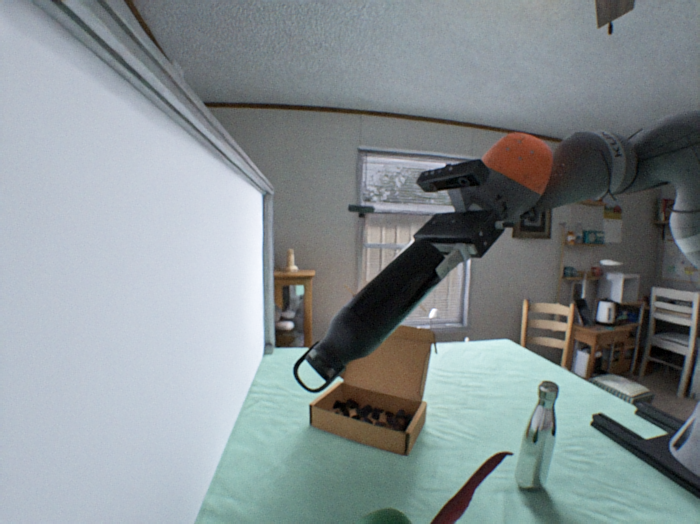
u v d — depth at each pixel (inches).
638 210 107.57
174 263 18.93
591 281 105.86
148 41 11.34
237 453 27.29
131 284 13.92
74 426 9.38
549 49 55.55
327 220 87.25
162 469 15.48
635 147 21.96
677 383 93.74
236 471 24.79
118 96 11.87
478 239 16.28
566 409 35.01
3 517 7.05
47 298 8.61
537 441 21.80
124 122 12.58
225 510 20.30
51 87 8.34
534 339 87.59
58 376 8.88
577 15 45.82
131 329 13.80
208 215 25.32
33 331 8.00
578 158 20.03
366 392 37.14
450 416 35.15
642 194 107.33
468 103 80.31
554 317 101.51
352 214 88.29
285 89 74.45
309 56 61.78
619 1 35.76
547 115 82.85
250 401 37.45
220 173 28.13
